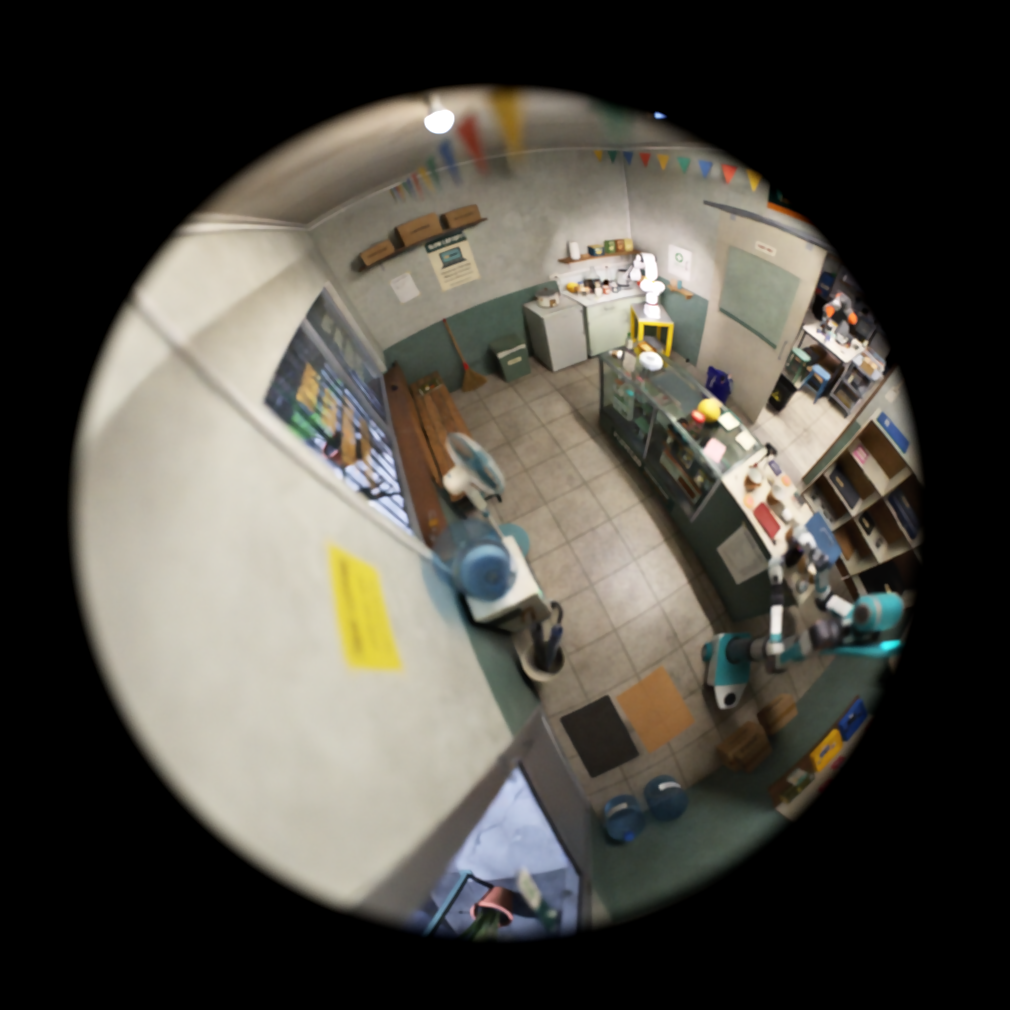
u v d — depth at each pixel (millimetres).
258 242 543
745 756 933
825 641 486
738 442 1332
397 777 367
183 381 263
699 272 1774
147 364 178
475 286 2449
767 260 987
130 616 117
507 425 3043
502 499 2670
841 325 1433
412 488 1722
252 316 506
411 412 2262
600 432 2717
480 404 3296
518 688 1524
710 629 1707
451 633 1081
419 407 2889
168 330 204
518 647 2083
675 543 2084
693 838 649
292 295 812
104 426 113
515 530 2475
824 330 1641
